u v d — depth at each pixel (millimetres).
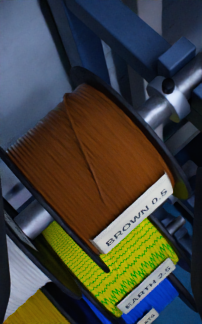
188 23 747
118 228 279
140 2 452
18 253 271
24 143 282
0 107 548
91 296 463
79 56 468
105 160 267
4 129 590
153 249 494
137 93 664
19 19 458
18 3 440
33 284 283
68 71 596
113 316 489
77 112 278
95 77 272
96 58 492
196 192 102
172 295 823
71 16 407
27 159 273
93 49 474
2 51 476
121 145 269
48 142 275
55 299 446
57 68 573
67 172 265
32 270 277
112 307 497
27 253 250
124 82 742
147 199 280
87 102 279
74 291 281
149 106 308
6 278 105
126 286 495
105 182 268
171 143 1018
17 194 769
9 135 610
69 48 475
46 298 474
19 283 276
